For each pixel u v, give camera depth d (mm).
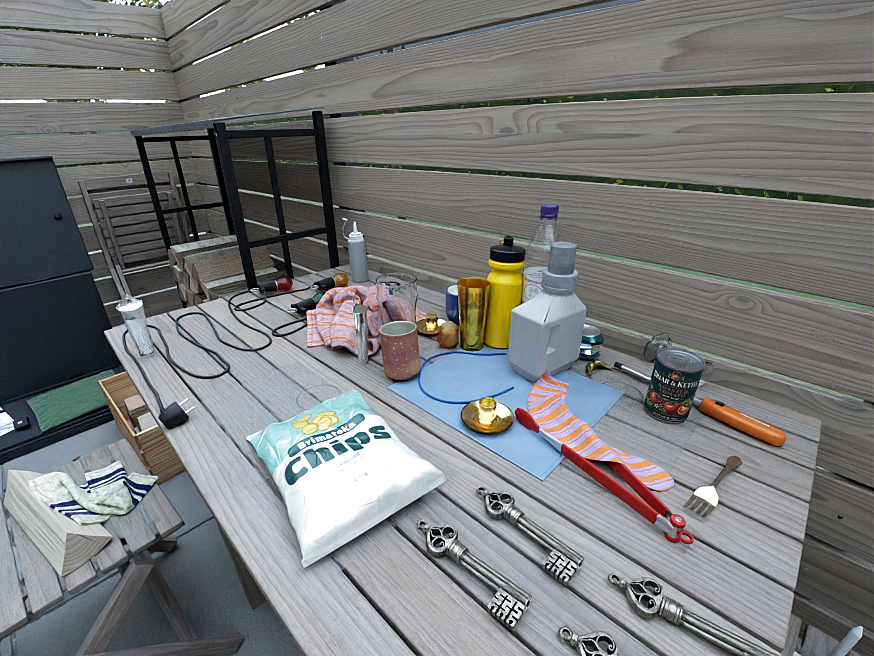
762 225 634
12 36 1684
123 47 1970
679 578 410
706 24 600
